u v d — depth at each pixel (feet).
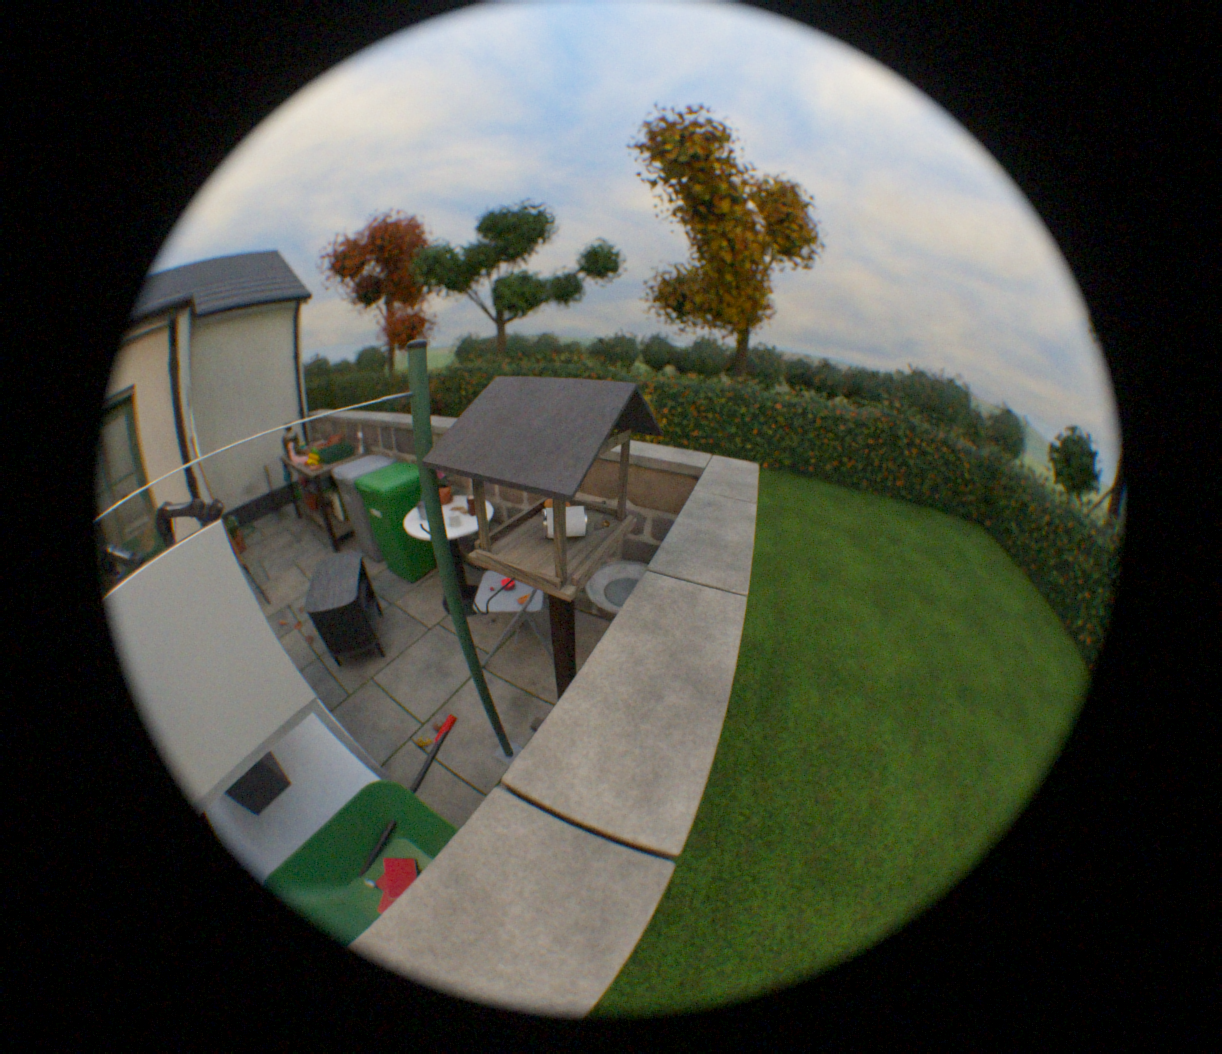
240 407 8.062
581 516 2.877
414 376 2.008
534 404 2.279
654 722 1.476
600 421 2.034
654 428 2.980
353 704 4.443
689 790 1.122
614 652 1.914
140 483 2.012
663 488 5.752
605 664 1.826
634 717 1.504
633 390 2.199
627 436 2.938
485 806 0.990
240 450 8.510
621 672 1.776
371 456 8.574
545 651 6.512
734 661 1.843
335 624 4.660
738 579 2.610
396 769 3.588
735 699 5.517
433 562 8.551
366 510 7.331
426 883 0.577
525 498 7.186
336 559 5.794
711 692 1.640
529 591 6.019
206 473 6.973
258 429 9.202
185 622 0.881
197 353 5.193
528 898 0.626
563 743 1.346
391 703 4.731
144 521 3.477
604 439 1.942
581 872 0.764
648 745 1.353
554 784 1.142
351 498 7.567
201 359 5.488
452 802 3.351
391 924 0.322
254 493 9.532
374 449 9.356
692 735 1.397
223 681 1.113
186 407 3.408
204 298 4.697
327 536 9.499
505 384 2.541
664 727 1.447
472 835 0.848
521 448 2.015
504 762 4.168
